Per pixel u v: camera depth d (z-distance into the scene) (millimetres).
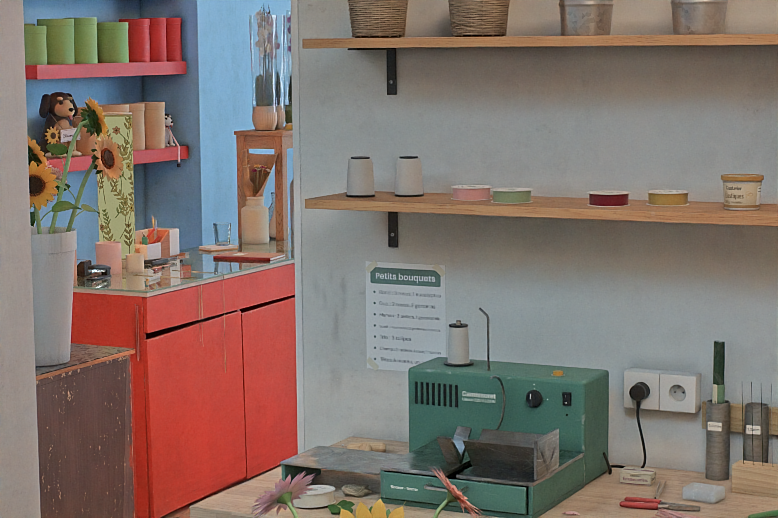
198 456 7114
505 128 4022
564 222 3984
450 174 4097
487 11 3822
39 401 5148
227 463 7318
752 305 3810
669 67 3833
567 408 3772
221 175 10052
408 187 4006
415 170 4007
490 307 4090
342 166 4223
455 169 4090
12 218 4842
